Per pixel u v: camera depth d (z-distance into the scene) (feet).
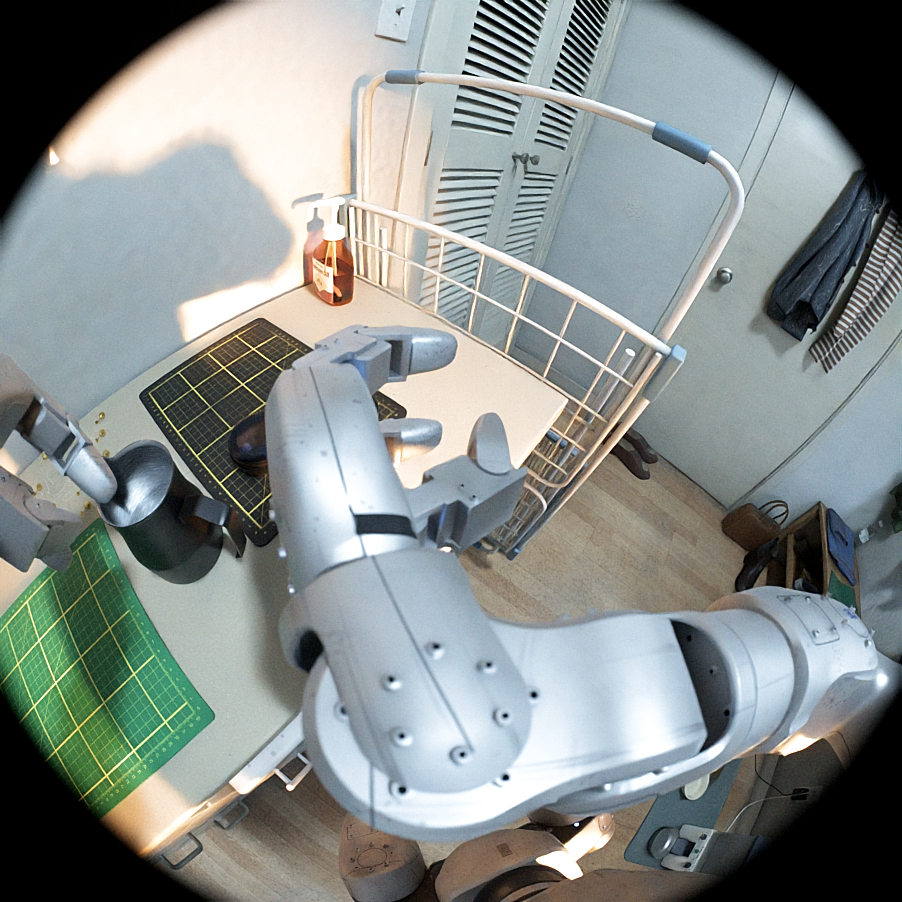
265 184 1.201
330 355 0.447
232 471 1.048
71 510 0.801
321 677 0.200
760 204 2.339
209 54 0.515
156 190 0.807
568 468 2.019
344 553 0.278
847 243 1.583
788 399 3.384
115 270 0.871
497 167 2.434
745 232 2.682
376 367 0.503
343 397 0.363
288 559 0.302
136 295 1.026
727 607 0.341
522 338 5.715
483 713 0.178
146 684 0.599
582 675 0.217
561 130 2.768
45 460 0.857
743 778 2.268
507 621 0.266
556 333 5.271
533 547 4.021
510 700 0.191
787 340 3.024
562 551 4.049
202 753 0.551
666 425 4.974
